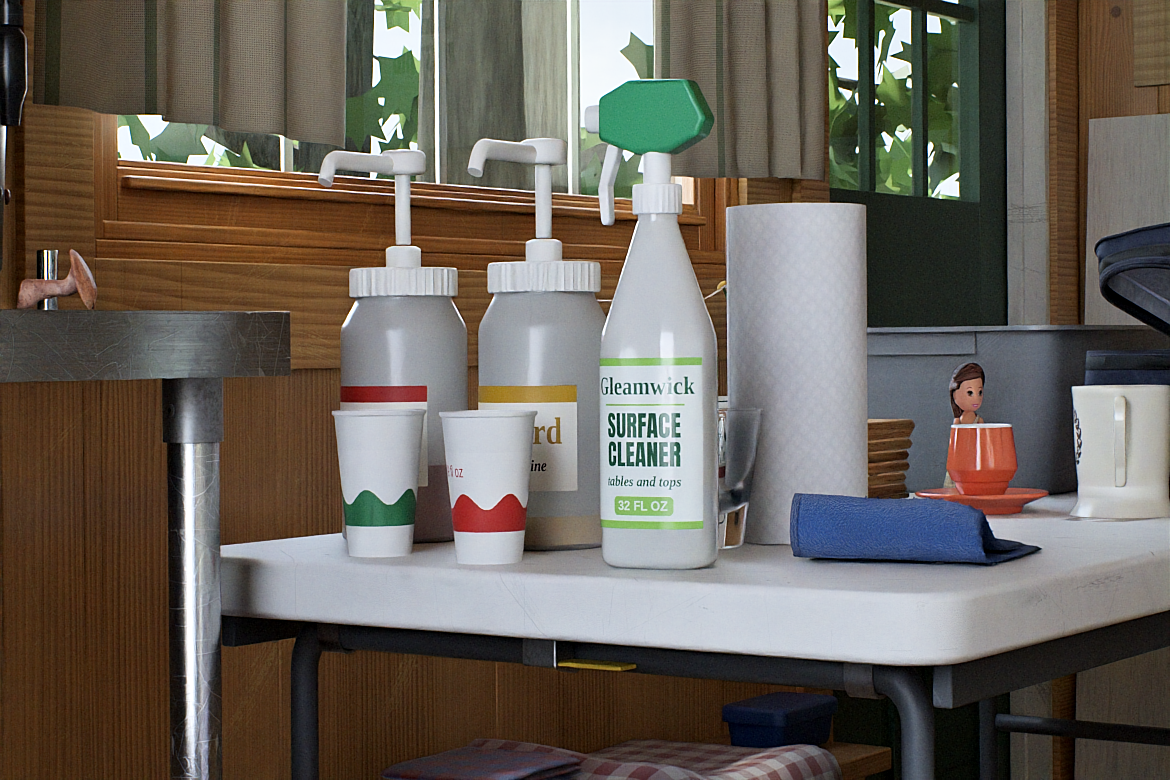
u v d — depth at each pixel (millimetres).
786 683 1801
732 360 2078
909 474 2741
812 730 3268
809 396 2037
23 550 2396
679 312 1815
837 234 2043
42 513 2416
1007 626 1695
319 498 2760
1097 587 1825
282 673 2708
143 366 1755
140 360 1753
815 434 2038
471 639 1972
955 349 2680
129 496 2515
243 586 1988
